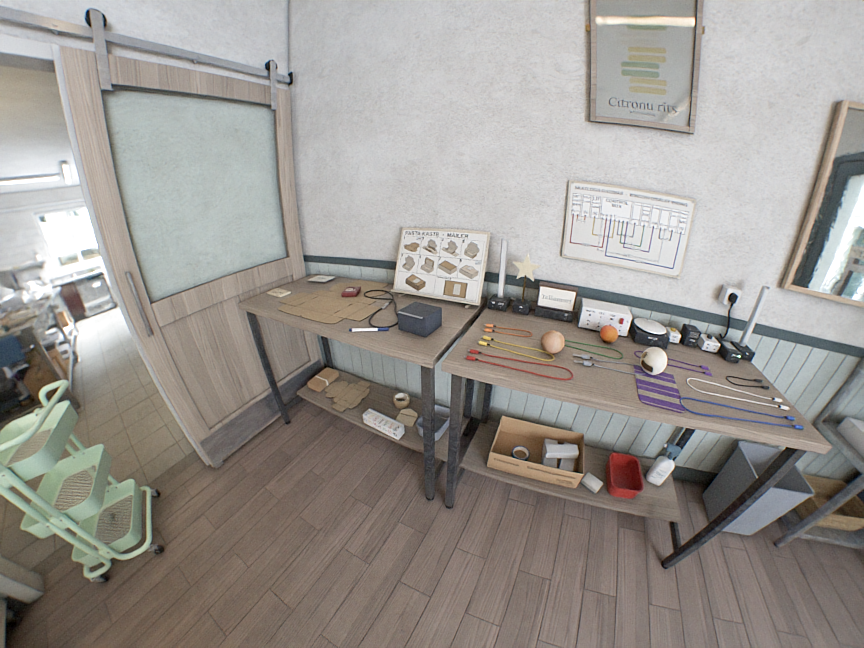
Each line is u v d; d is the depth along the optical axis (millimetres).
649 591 689
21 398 1084
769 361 738
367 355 1850
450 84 947
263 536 974
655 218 817
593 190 892
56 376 1262
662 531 906
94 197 602
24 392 1131
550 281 1126
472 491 1282
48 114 1128
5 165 1448
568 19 639
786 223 563
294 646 590
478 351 835
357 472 1385
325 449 1520
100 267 3861
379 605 769
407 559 957
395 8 851
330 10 953
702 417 508
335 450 1519
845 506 551
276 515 1088
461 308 1172
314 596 772
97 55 440
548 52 733
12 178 1749
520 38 746
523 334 952
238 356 1402
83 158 530
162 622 535
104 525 778
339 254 1612
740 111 515
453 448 978
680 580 687
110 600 527
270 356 1622
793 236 562
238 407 1432
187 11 639
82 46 414
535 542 996
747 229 652
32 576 443
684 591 644
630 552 860
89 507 551
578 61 705
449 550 996
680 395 595
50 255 2979
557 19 655
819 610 389
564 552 930
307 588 797
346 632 663
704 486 1052
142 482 1060
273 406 1675
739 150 569
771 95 440
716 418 495
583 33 644
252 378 1511
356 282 1532
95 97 492
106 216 659
